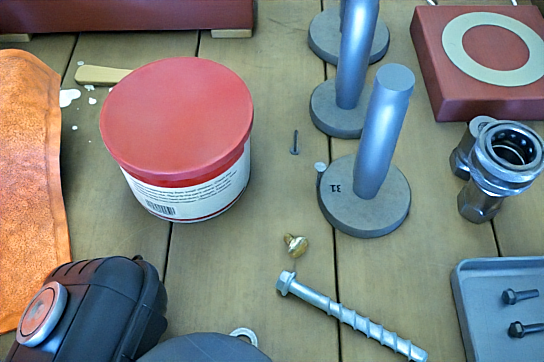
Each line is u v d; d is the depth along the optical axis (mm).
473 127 429
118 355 294
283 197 452
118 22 545
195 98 405
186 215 422
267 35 572
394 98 327
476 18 539
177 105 401
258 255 420
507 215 444
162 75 419
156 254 420
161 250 422
